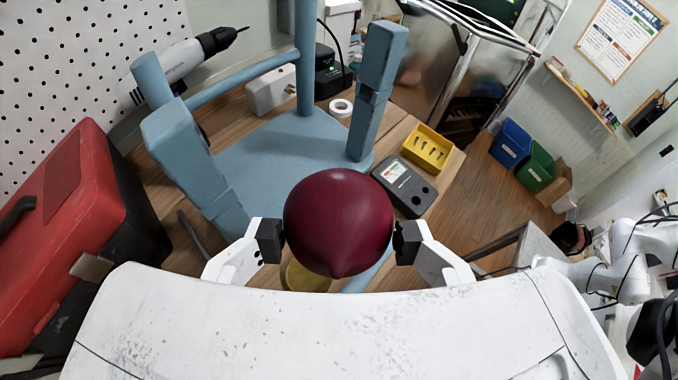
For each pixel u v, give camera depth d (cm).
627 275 20.9
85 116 16.9
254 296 6.1
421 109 123.7
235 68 39.5
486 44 74.2
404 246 9.7
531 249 60.0
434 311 5.7
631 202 71.8
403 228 10.3
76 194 11.1
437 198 36.4
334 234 9.4
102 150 17.5
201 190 13.5
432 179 38.3
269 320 5.4
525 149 153.3
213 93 22.6
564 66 96.7
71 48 10.0
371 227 10.0
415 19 99.1
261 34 38.4
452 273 7.8
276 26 39.6
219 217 17.1
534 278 6.2
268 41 41.2
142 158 31.9
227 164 32.9
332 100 46.1
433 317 5.5
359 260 9.8
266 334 5.0
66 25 7.8
